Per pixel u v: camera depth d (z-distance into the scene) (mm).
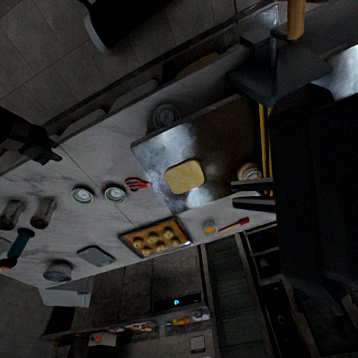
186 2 1070
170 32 1160
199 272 2354
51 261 1163
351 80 447
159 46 1204
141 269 2749
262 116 442
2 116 411
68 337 2597
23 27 1075
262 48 447
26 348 2466
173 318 2364
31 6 1019
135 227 986
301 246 99
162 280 2483
